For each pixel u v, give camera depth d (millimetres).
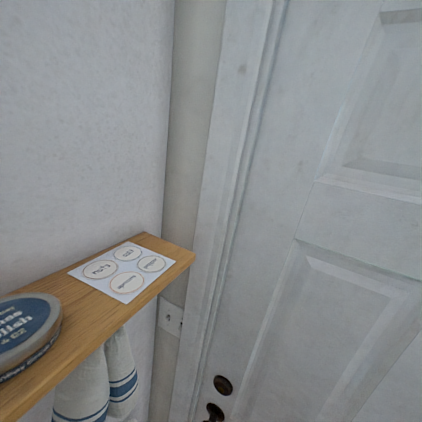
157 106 358
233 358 533
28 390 170
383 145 282
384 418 399
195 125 376
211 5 310
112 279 287
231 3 284
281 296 428
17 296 213
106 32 254
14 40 192
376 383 386
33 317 196
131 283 286
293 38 289
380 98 272
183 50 346
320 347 416
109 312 241
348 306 367
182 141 398
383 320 352
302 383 463
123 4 263
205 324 509
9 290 247
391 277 330
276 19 281
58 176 252
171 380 673
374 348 376
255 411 559
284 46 295
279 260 396
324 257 366
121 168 331
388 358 367
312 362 435
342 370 410
